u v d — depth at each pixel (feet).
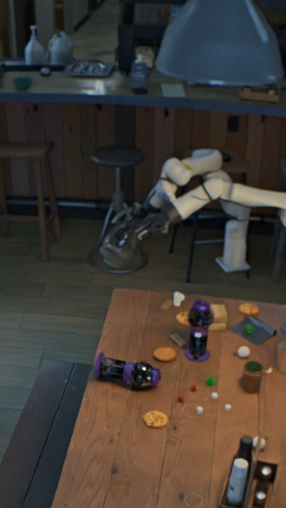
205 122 15.295
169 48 4.470
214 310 9.631
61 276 15.729
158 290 15.126
